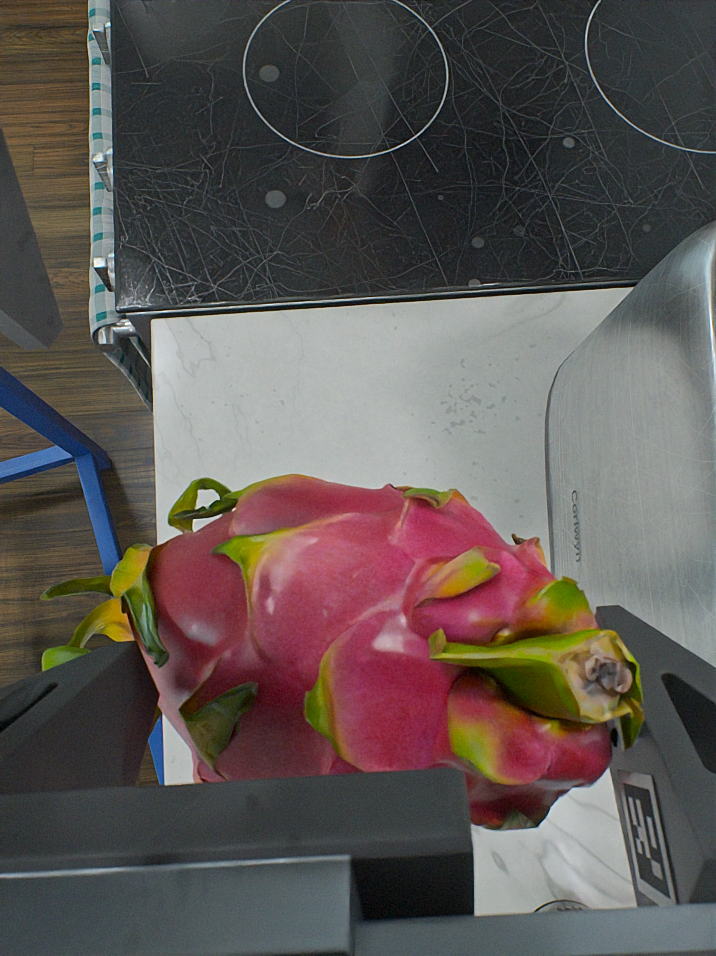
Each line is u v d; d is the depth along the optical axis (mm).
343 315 466
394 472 441
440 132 496
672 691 107
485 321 470
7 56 1568
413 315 468
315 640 111
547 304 476
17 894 64
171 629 130
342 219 475
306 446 442
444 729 101
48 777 91
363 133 492
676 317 284
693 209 492
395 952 62
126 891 63
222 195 474
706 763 106
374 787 67
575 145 500
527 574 109
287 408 448
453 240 476
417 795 65
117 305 451
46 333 96
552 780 99
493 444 450
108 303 618
